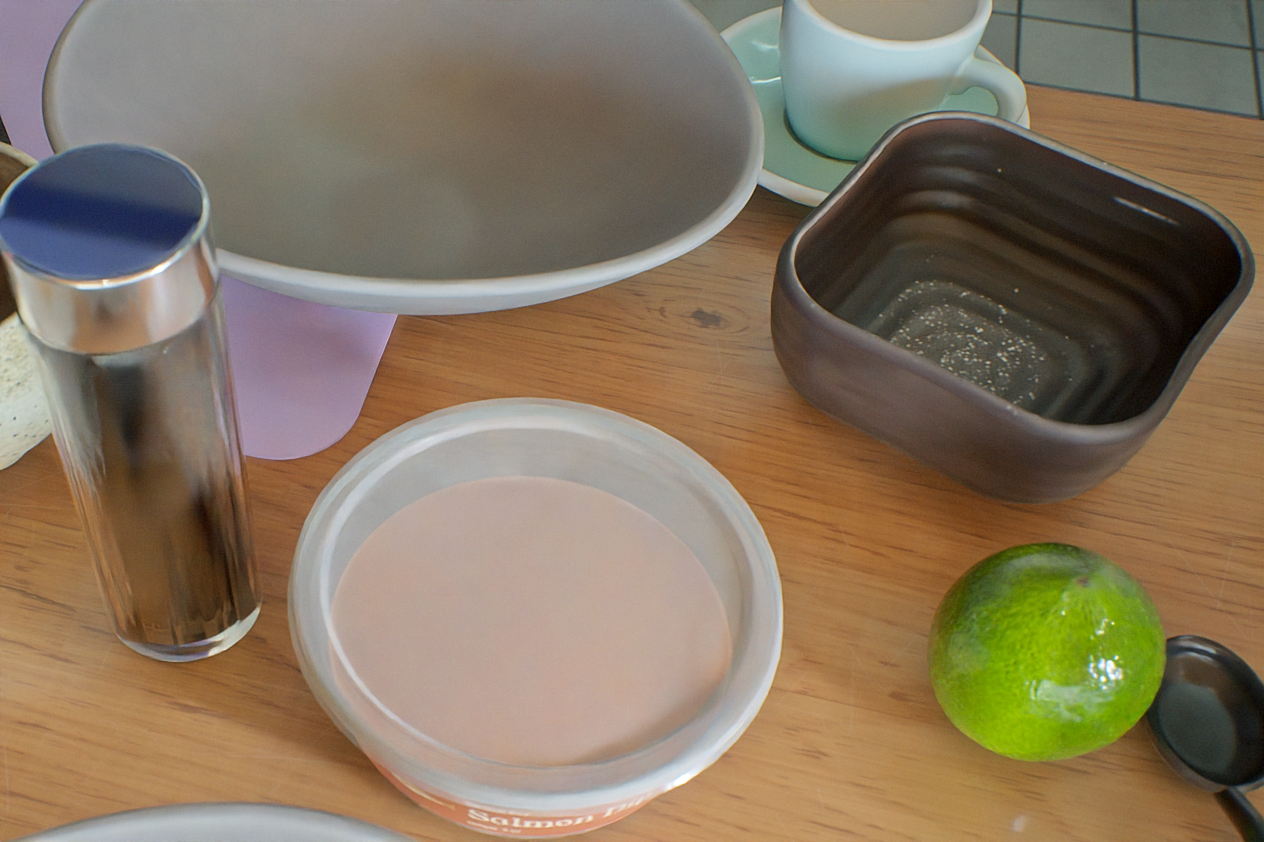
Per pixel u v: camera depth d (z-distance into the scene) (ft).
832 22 1.508
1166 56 6.577
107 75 1.509
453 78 1.656
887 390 1.294
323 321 1.541
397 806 1.210
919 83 1.519
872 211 1.482
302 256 1.544
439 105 1.660
